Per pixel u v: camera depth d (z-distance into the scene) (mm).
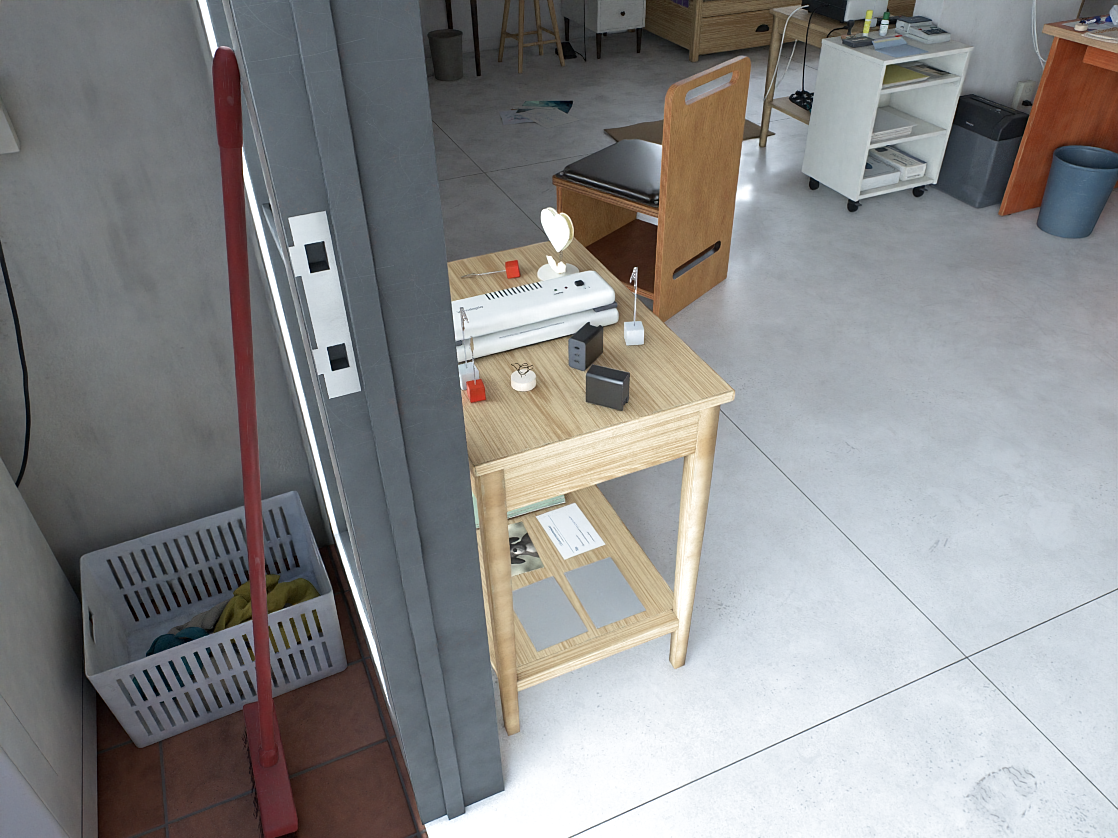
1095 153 3329
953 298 2991
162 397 1697
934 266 3180
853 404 2510
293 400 1823
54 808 1329
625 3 5328
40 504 1718
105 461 1724
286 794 1471
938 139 3530
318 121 772
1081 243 3311
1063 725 1670
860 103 3314
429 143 838
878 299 2993
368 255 865
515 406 1322
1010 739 1648
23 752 1270
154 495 1813
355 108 791
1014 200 3482
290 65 748
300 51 735
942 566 2003
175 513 1860
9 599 1387
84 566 1728
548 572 1794
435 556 1163
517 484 1291
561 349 1448
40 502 1715
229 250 980
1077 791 1564
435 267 917
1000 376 2611
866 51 3251
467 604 1246
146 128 1419
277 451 1878
